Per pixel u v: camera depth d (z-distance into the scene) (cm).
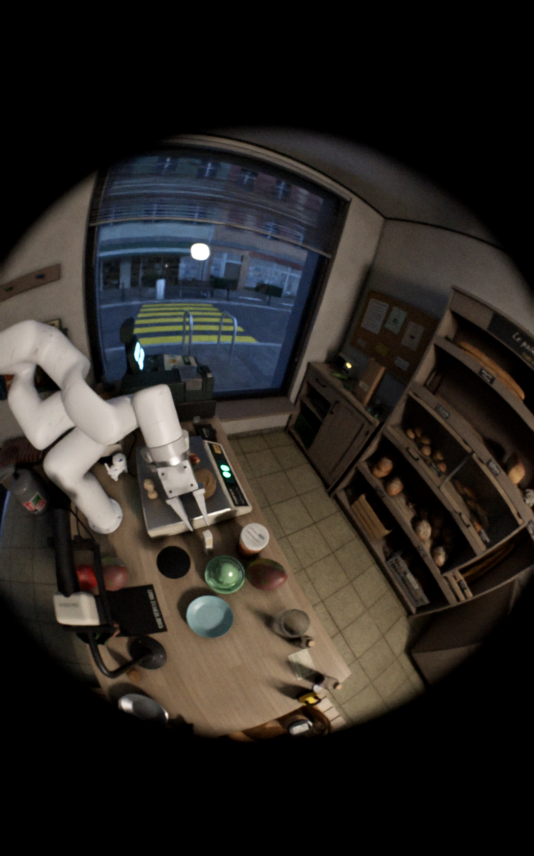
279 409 196.9
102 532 46.2
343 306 158.1
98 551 23.8
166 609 37.5
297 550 143.9
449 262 72.0
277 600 45.5
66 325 81.2
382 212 87.9
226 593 43.3
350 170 48.4
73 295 72.2
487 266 46.8
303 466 211.0
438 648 50.9
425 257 86.9
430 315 103.2
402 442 116.6
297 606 44.7
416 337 119.6
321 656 32.9
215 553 52.9
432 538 108.2
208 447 72.5
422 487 131.6
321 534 157.3
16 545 71.5
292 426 239.9
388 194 58.3
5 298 39.1
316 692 23.6
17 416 24.5
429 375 109.3
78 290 72.2
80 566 32.8
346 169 48.7
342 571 134.0
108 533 47.5
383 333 145.7
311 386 206.4
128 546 47.0
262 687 25.0
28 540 81.2
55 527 18.9
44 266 47.8
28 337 18.5
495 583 44.9
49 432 29.9
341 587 123.6
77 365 27.2
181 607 39.1
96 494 40.6
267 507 168.4
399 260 107.7
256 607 43.2
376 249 121.0
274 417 225.2
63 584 14.8
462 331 84.2
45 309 65.8
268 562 46.6
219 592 43.1
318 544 150.1
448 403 104.8
